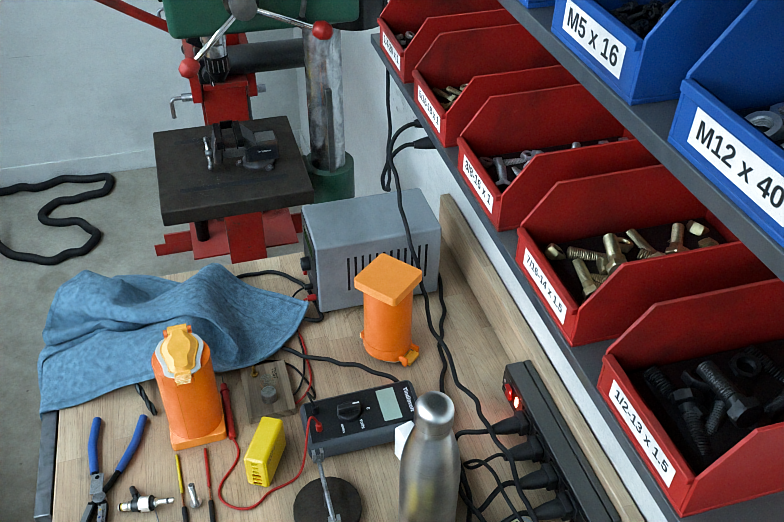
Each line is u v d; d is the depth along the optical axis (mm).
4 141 2990
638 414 473
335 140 1550
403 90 870
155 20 1570
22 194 3063
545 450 1015
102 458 1060
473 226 1330
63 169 3120
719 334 528
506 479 1040
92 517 988
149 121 3101
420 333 1248
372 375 1178
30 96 2906
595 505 935
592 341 562
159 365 997
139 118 3081
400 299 1093
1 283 2661
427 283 1294
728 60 375
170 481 1033
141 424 1090
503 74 732
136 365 1122
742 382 512
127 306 1213
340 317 1274
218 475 1040
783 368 522
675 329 509
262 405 1113
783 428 417
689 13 401
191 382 982
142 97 3029
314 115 1513
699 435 476
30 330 2490
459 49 817
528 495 1021
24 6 2702
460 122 753
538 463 1060
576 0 459
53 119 2987
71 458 1060
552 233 624
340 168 1600
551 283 563
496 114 709
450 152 762
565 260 609
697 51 418
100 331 1188
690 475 435
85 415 1116
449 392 1154
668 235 635
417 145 1221
